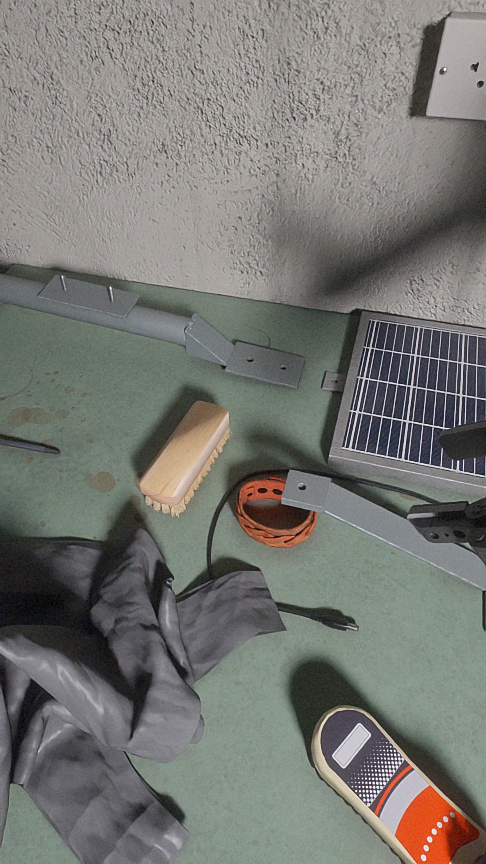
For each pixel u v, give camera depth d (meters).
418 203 0.580
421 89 0.501
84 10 0.531
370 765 0.354
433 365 0.617
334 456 0.539
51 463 0.566
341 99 0.526
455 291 0.645
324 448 0.567
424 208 0.582
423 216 0.589
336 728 0.368
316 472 0.544
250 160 0.596
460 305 0.657
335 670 0.427
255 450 0.568
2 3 0.547
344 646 0.438
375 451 0.542
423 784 0.346
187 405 0.612
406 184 0.569
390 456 0.538
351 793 0.345
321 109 0.538
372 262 0.647
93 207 0.699
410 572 0.477
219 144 0.592
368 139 0.546
